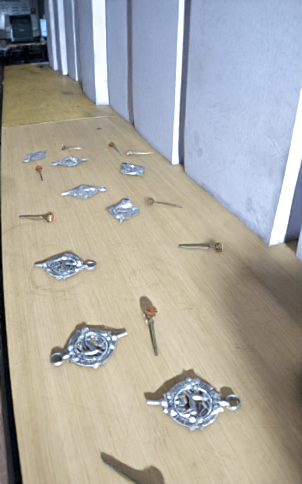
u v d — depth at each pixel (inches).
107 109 40.58
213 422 9.40
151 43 24.81
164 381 10.58
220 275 14.99
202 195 21.42
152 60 25.29
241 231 18.01
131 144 29.42
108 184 22.55
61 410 9.62
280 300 13.68
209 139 20.11
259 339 12.00
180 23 20.38
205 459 8.49
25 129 33.67
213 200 20.89
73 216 19.04
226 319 12.83
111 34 35.60
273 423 9.31
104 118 36.91
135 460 8.46
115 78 37.15
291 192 15.57
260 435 9.01
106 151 27.88
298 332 12.24
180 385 10.28
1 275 58.54
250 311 13.17
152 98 26.84
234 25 15.47
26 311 12.96
